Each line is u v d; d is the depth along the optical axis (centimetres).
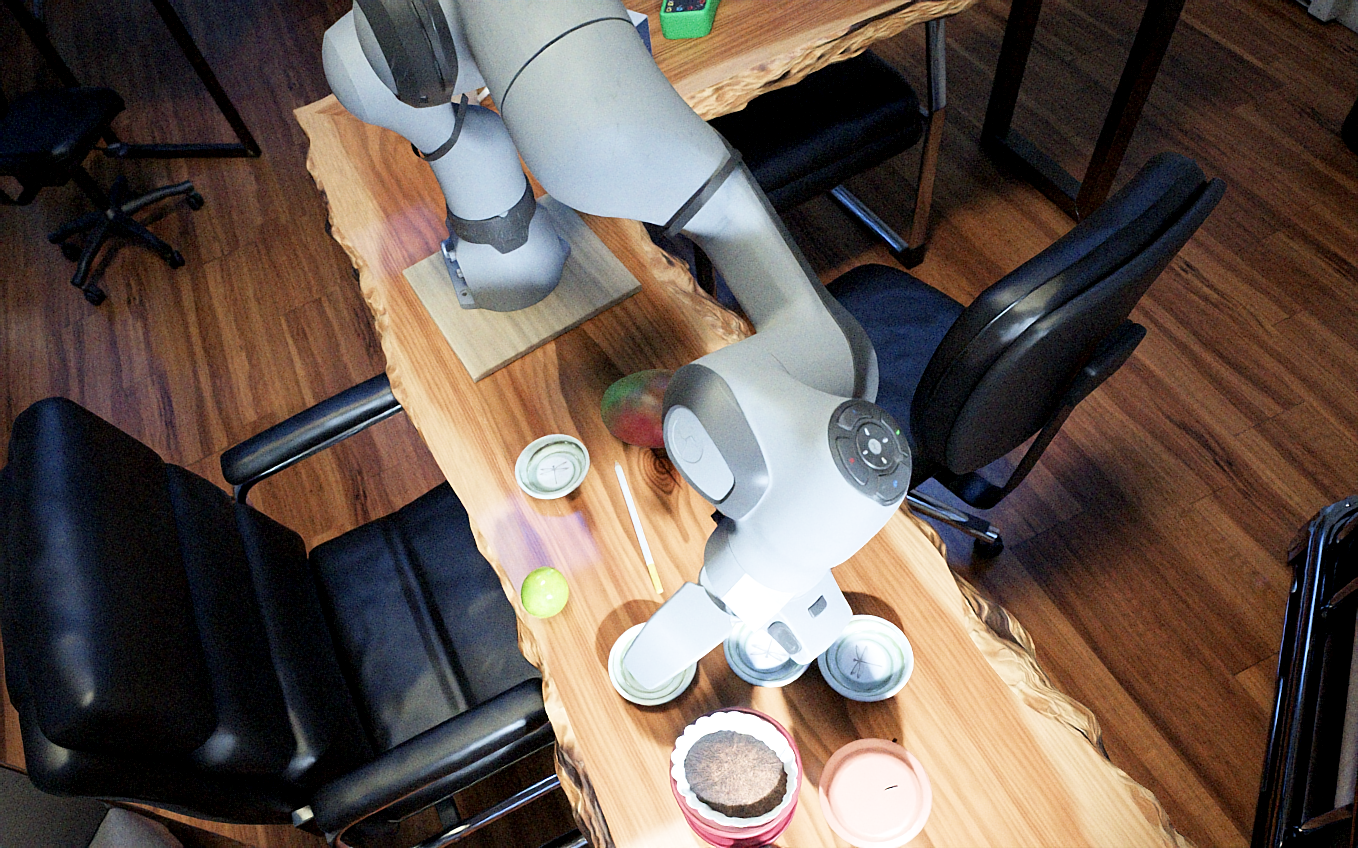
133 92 322.8
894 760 68.2
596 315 113.0
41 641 77.9
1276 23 227.8
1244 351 180.7
